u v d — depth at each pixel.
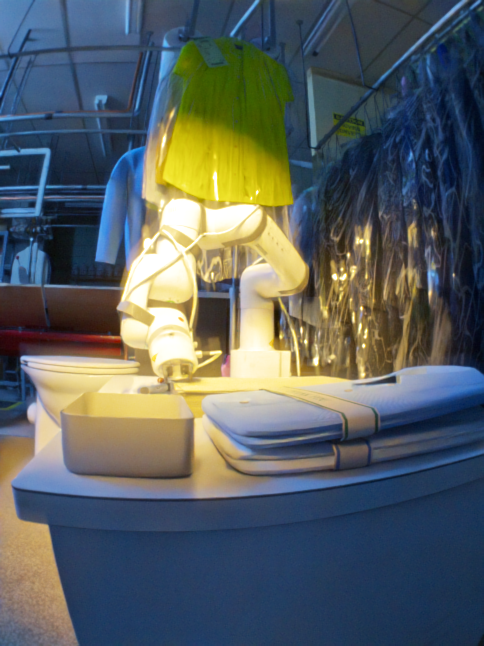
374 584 0.294
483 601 0.335
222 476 0.302
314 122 2.724
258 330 0.930
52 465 0.283
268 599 0.269
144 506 0.242
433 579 0.312
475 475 0.315
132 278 0.689
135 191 1.896
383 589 0.297
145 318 0.677
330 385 0.521
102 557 0.241
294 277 0.863
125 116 2.352
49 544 0.906
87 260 7.434
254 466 0.302
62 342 2.485
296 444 0.307
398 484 0.291
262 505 0.262
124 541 0.247
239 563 0.266
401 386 0.417
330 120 2.745
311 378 0.788
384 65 2.616
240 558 0.267
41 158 4.266
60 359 1.582
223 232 0.755
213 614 0.257
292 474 0.309
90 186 3.799
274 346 2.377
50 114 2.207
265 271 0.922
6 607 0.541
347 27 2.216
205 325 2.122
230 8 2.090
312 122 2.762
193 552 0.259
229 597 0.262
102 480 0.267
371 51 2.462
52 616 0.570
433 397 0.352
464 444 0.360
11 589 0.620
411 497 0.294
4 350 2.587
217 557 0.263
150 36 2.355
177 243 0.705
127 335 0.678
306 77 2.935
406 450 0.332
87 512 0.232
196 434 0.451
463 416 0.390
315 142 2.714
